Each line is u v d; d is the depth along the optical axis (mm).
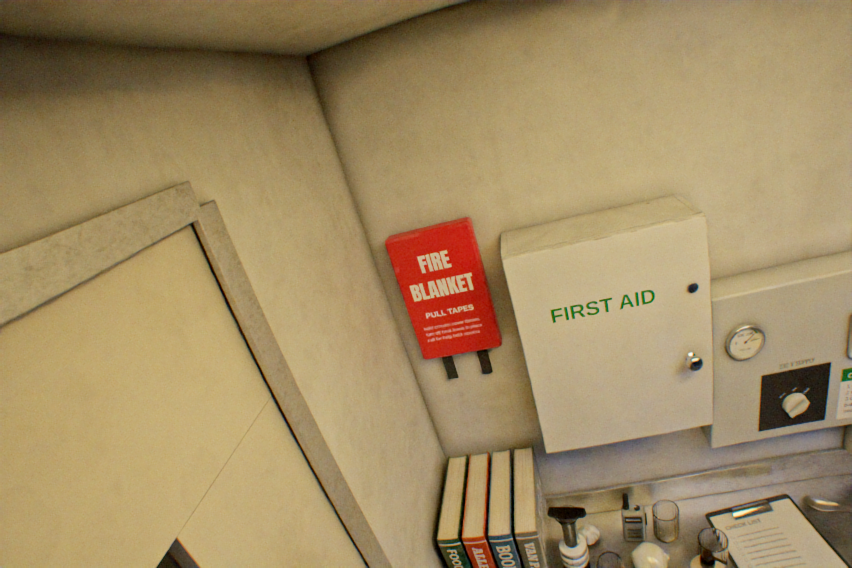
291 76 786
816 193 828
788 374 900
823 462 1068
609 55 790
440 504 1099
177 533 375
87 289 346
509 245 870
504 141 881
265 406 547
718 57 762
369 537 688
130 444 354
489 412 1144
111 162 386
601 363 876
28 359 290
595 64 800
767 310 853
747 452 1100
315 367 678
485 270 993
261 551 473
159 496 368
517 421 1145
